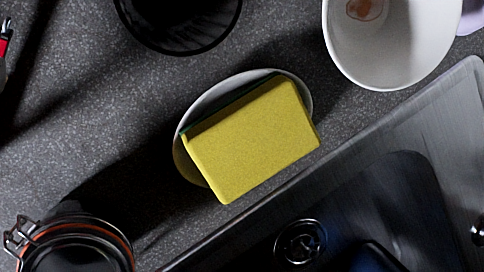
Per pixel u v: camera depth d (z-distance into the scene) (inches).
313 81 13.32
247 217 14.09
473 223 17.76
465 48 14.66
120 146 12.18
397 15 12.58
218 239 14.04
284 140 11.19
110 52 11.26
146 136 12.31
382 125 14.47
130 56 11.45
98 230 10.35
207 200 13.61
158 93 12.00
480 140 16.23
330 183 14.71
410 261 25.28
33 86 10.96
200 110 12.03
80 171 12.08
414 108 14.64
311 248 23.83
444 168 16.10
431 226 19.22
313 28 12.73
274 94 10.69
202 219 13.78
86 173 12.15
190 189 13.30
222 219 14.01
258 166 11.22
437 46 11.73
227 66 12.33
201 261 14.20
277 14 12.26
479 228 17.58
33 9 10.36
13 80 10.76
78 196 12.30
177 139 11.69
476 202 17.36
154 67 11.73
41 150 11.56
